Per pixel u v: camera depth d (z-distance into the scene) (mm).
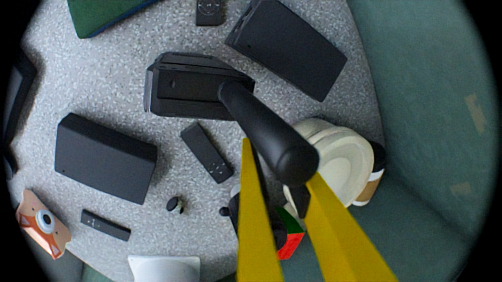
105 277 569
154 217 293
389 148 380
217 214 324
